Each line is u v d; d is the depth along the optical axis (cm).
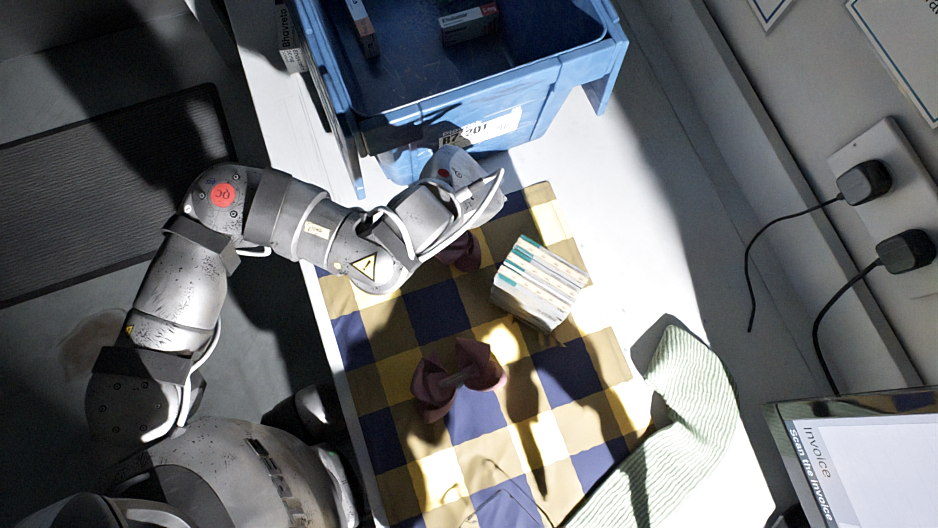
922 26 45.7
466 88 51.8
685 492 61.7
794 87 61.1
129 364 41.6
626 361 66.1
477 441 63.3
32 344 154.8
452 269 69.0
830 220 62.4
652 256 70.1
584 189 72.5
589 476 62.4
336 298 67.8
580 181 72.8
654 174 73.3
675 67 77.8
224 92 178.4
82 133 172.8
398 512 61.1
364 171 72.8
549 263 56.7
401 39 78.1
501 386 63.3
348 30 78.4
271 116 74.8
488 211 50.8
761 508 61.9
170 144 172.2
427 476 62.2
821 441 51.1
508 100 58.7
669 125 75.4
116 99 177.1
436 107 51.3
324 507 54.8
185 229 44.4
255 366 154.1
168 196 167.3
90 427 41.7
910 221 51.6
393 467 62.4
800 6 56.9
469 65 77.1
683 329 67.5
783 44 60.6
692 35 71.9
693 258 70.1
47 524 24.3
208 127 174.1
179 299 43.4
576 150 74.1
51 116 175.0
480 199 50.1
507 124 64.7
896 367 57.7
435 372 64.3
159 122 174.3
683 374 64.7
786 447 55.7
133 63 180.9
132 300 158.8
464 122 59.7
